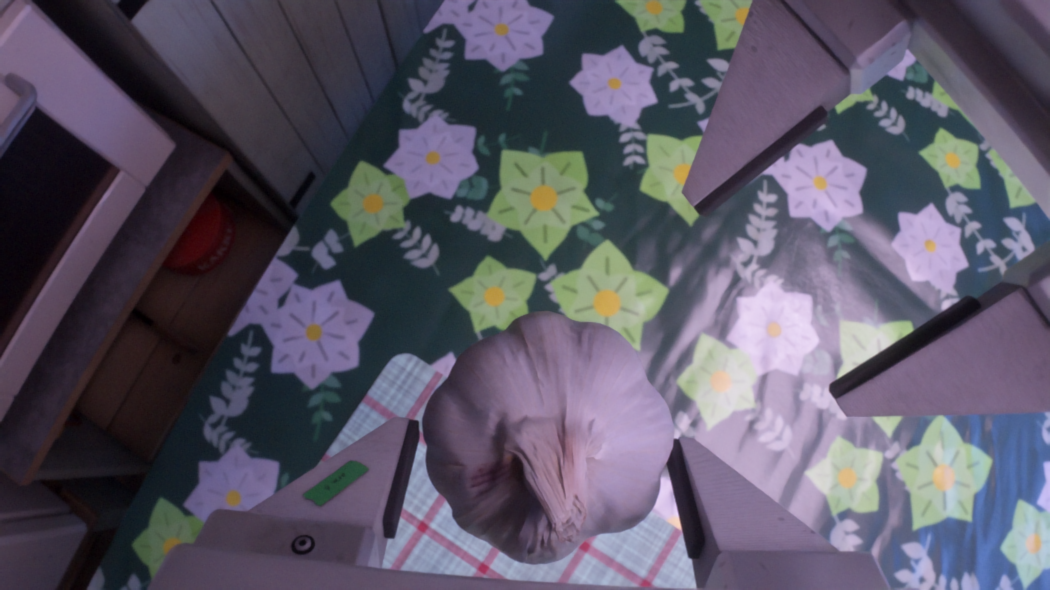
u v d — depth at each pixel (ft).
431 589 0.224
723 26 1.579
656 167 1.478
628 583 1.254
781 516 0.335
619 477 0.352
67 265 2.327
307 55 2.771
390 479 0.350
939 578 1.266
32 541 2.462
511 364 0.368
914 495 1.309
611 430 0.345
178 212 2.646
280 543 0.285
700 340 1.383
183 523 1.265
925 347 0.282
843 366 1.375
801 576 0.286
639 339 1.381
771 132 0.311
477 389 0.364
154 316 3.683
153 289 3.722
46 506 2.771
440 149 1.477
